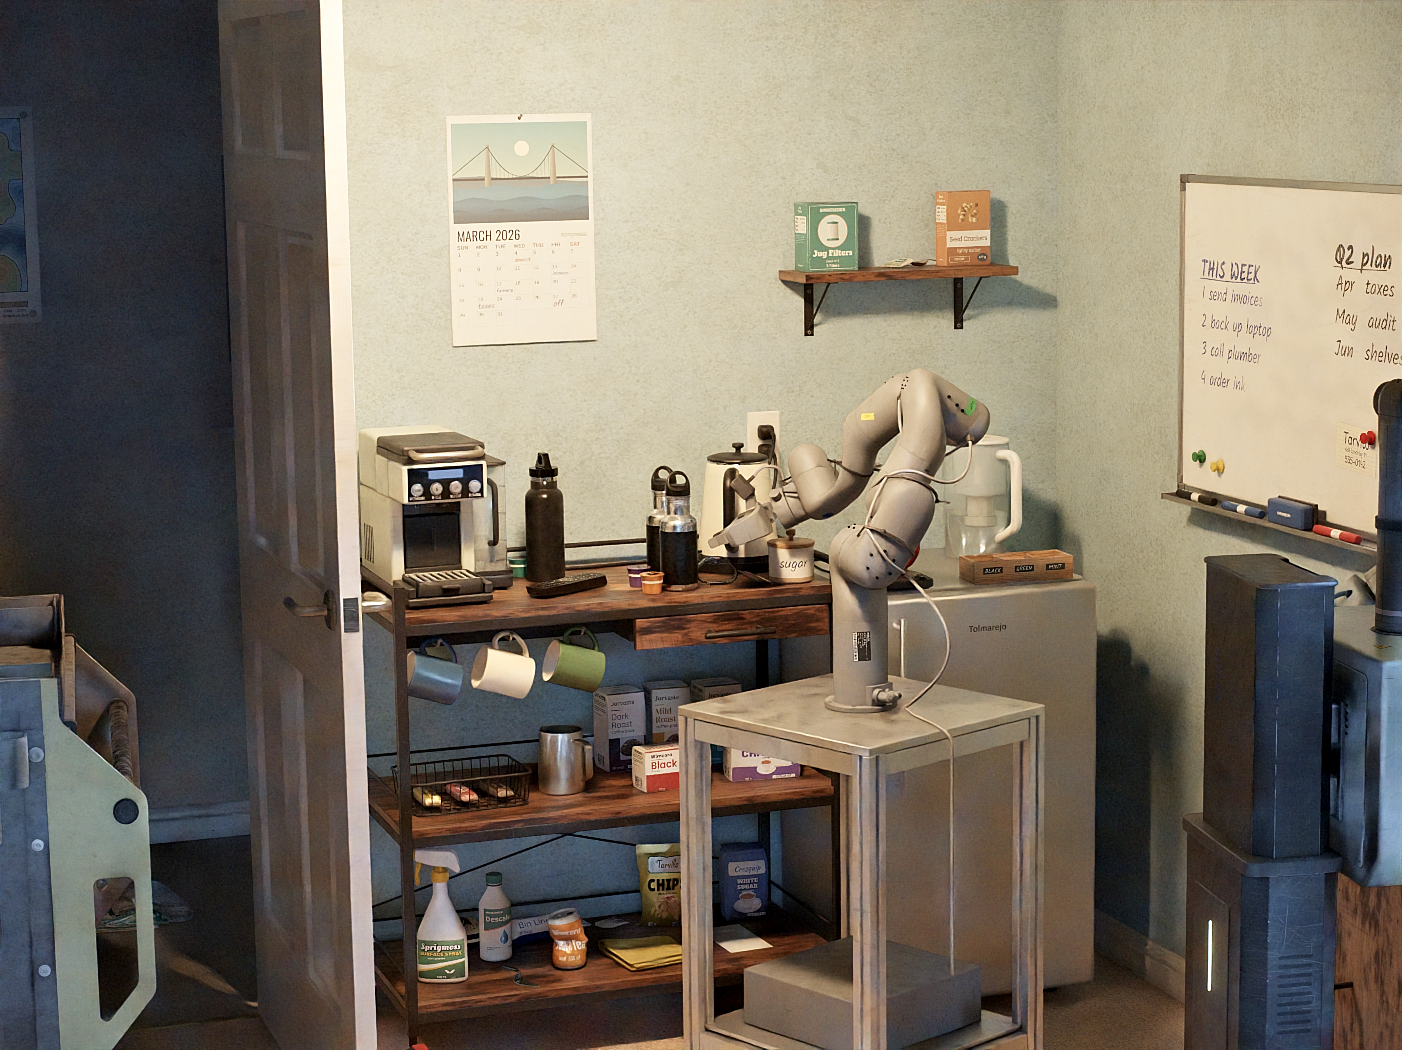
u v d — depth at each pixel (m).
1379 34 4.675
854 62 5.644
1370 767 3.128
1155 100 5.412
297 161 4.597
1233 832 3.233
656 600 5.181
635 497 5.619
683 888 4.953
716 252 5.604
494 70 5.403
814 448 5.145
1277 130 5.000
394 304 5.402
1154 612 5.552
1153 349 5.486
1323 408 4.891
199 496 6.740
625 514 5.618
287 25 4.668
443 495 5.097
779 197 5.631
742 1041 4.923
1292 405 4.988
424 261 5.410
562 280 5.500
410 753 5.490
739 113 5.579
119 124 6.555
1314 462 4.931
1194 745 5.433
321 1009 4.879
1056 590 5.371
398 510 5.170
